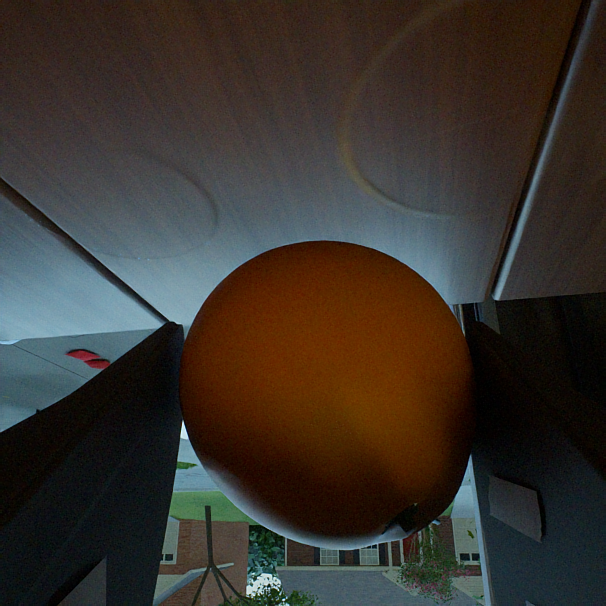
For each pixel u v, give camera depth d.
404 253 0.169
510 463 0.070
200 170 0.130
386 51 0.098
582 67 0.102
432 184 0.136
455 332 0.076
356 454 0.064
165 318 0.224
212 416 0.068
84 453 0.056
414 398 0.066
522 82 0.105
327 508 0.066
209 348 0.071
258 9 0.090
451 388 0.071
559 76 0.108
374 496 0.066
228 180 0.133
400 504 0.068
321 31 0.094
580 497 0.053
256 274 0.075
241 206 0.144
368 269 0.074
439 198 0.141
